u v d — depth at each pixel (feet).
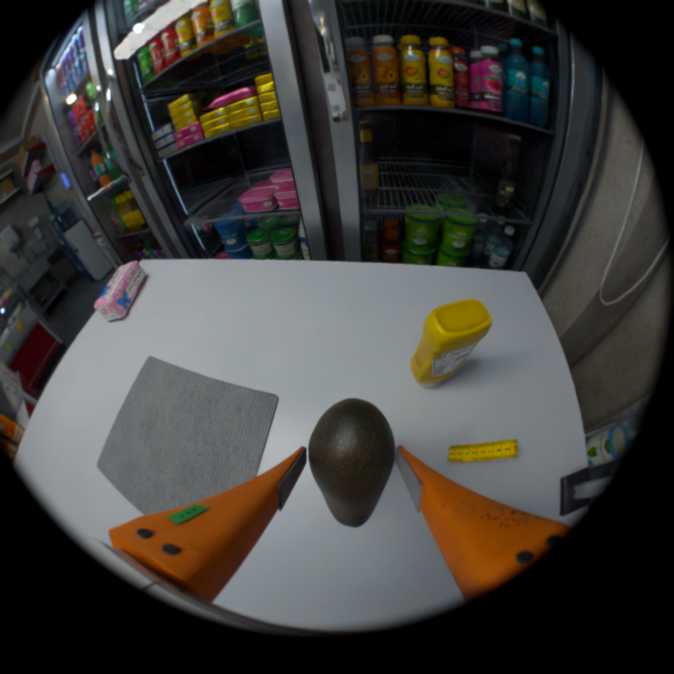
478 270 1.335
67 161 1.673
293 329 1.240
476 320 0.563
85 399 0.916
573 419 0.461
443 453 0.628
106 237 2.707
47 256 6.600
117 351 1.251
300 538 0.460
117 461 0.634
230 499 0.171
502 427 0.616
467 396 0.777
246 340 1.224
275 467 0.291
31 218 5.531
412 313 1.187
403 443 0.705
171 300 1.608
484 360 0.877
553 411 0.549
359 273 1.506
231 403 0.931
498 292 1.159
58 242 7.267
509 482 0.427
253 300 1.465
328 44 0.756
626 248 0.574
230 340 1.238
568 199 1.045
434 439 0.683
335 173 1.606
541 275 1.538
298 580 0.308
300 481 0.649
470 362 0.893
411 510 0.488
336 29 0.749
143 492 0.538
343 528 0.481
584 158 0.724
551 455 0.411
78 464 0.540
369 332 1.147
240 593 0.233
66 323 5.838
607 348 1.071
